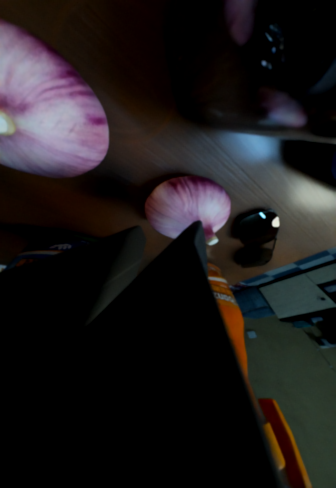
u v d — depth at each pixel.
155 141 0.098
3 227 0.144
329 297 1.475
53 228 0.149
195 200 0.094
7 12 0.060
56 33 0.065
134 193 0.125
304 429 1.427
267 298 1.823
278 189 0.131
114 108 0.084
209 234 0.095
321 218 0.162
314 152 0.107
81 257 0.057
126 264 0.075
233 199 0.136
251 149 0.105
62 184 0.116
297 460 0.106
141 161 0.107
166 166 0.110
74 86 0.060
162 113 0.087
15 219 0.138
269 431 0.099
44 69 0.053
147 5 0.061
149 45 0.069
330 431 1.331
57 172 0.080
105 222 0.147
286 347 1.798
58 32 0.065
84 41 0.067
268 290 1.860
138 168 0.110
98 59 0.071
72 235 0.147
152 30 0.066
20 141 0.058
